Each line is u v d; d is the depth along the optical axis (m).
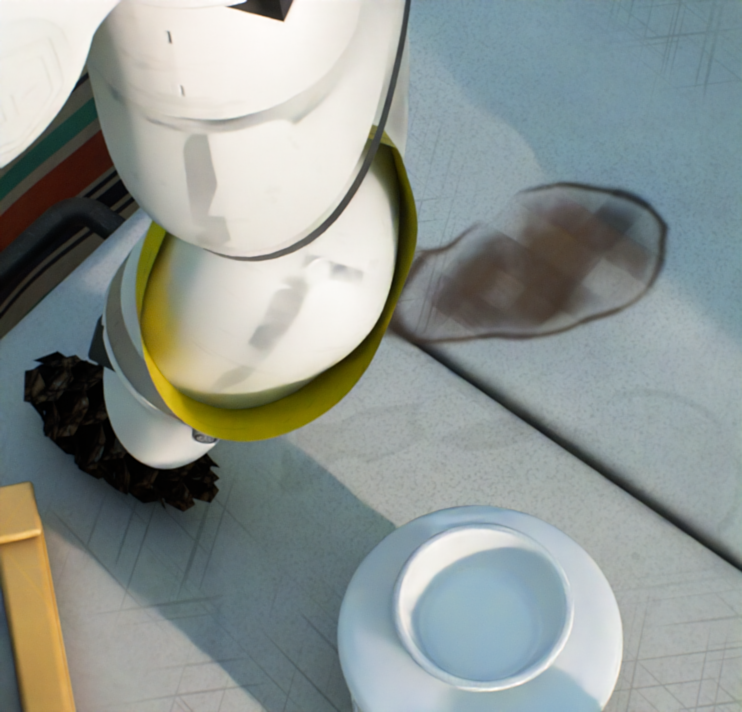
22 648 0.843
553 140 0.984
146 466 0.868
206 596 0.871
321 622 0.865
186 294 0.703
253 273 0.689
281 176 0.618
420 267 0.950
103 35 0.575
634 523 0.888
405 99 0.740
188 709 0.847
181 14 0.550
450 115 0.991
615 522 0.888
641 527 0.887
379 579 0.779
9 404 0.915
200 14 0.550
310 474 0.899
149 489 0.883
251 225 0.633
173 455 0.801
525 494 0.894
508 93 0.998
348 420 0.911
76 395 0.877
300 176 0.622
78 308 0.939
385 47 0.651
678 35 1.015
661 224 0.961
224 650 0.859
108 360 0.774
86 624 0.865
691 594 0.872
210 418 0.741
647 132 0.987
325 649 0.860
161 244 0.716
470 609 0.773
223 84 0.578
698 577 0.876
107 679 0.853
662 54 1.009
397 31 0.701
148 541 0.883
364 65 0.623
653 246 0.956
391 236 0.716
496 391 0.924
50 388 0.882
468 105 0.994
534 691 0.756
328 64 0.595
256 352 0.712
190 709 0.847
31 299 1.172
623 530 0.886
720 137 0.986
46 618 0.850
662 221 0.962
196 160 0.608
